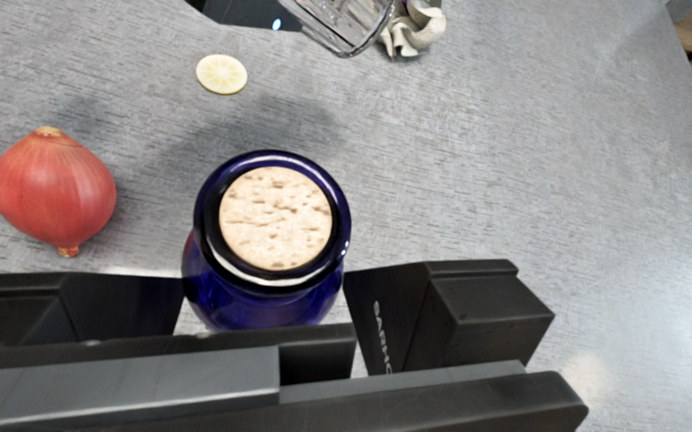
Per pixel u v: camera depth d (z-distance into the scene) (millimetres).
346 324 60
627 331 405
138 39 355
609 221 463
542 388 53
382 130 405
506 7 577
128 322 93
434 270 80
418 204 383
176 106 340
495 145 452
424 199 387
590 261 427
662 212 503
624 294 424
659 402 382
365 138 394
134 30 357
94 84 324
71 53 328
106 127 313
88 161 240
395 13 483
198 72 356
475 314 72
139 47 352
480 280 83
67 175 225
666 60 676
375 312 119
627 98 585
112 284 83
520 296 79
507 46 538
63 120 304
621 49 640
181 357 50
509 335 75
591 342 384
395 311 102
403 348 96
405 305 94
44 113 302
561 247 422
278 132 364
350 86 415
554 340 371
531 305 76
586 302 402
